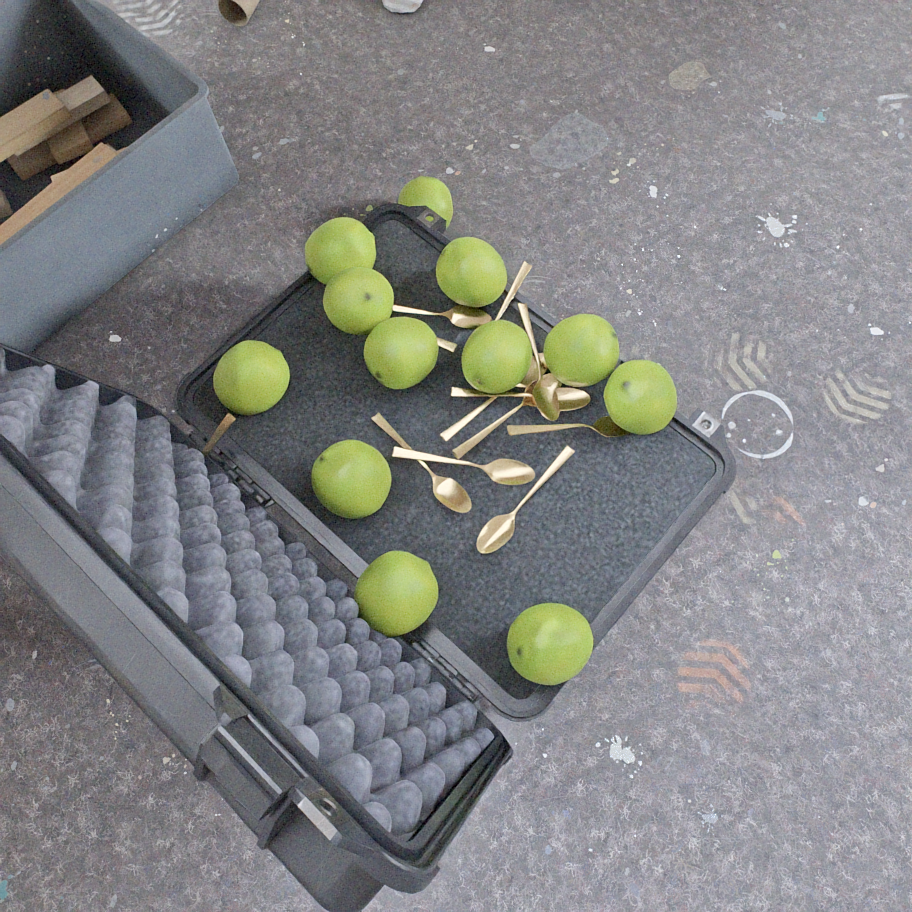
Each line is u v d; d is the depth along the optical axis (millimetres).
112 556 397
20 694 793
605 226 990
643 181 1014
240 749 331
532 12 1123
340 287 733
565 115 1055
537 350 790
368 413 767
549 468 740
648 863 733
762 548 839
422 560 673
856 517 850
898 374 911
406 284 819
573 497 734
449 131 1047
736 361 919
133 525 490
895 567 830
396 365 723
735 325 937
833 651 800
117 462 537
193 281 967
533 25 1114
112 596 381
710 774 759
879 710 779
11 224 907
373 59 1094
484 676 676
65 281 900
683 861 733
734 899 721
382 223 848
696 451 749
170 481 566
